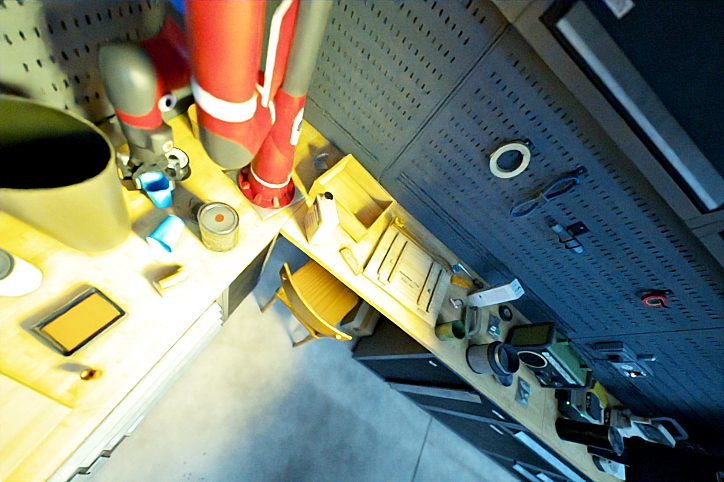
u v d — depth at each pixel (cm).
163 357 77.2
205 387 147.3
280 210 94.2
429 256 118.2
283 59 49.5
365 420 180.5
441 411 172.8
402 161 105.3
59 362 58.7
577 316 120.1
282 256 191.7
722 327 92.2
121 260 69.6
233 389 152.8
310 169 106.6
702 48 43.1
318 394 172.4
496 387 113.3
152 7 61.1
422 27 72.0
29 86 52.1
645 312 110.2
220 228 70.7
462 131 86.4
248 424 150.6
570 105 69.1
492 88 74.4
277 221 92.9
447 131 88.7
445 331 102.4
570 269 104.3
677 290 90.3
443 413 174.5
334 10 79.0
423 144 96.0
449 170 98.5
